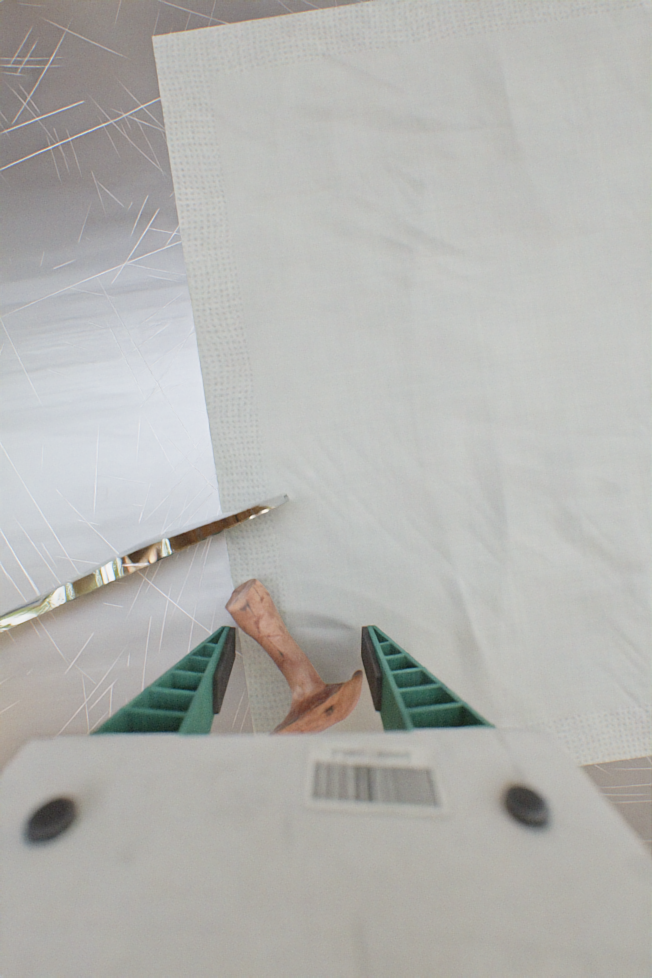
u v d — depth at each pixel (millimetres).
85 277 168
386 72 167
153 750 70
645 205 165
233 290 167
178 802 60
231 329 166
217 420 166
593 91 166
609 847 55
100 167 169
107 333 168
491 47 167
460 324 165
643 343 165
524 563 164
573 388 165
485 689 164
